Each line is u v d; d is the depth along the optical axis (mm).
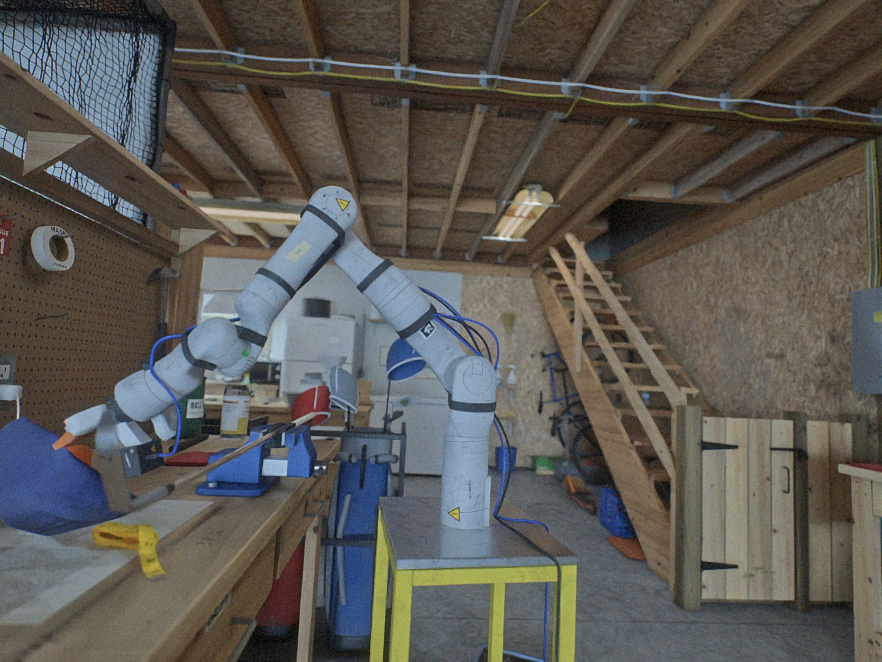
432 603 2379
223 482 972
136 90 1744
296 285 822
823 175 2975
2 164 925
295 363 5101
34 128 972
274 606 1863
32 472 749
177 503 860
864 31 2060
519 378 6049
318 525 1573
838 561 2528
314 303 5381
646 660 1988
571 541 3390
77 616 478
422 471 5169
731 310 3746
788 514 2530
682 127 2733
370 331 5954
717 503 2508
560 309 4977
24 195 1022
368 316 5979
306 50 2349
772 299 3331
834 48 2172
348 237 943
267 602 1863
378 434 1793
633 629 2231
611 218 6426
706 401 3986
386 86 2410
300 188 3874
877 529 1962
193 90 2778
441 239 5166
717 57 2272
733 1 1802
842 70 2278
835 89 2310
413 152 3431
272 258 812
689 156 3273
